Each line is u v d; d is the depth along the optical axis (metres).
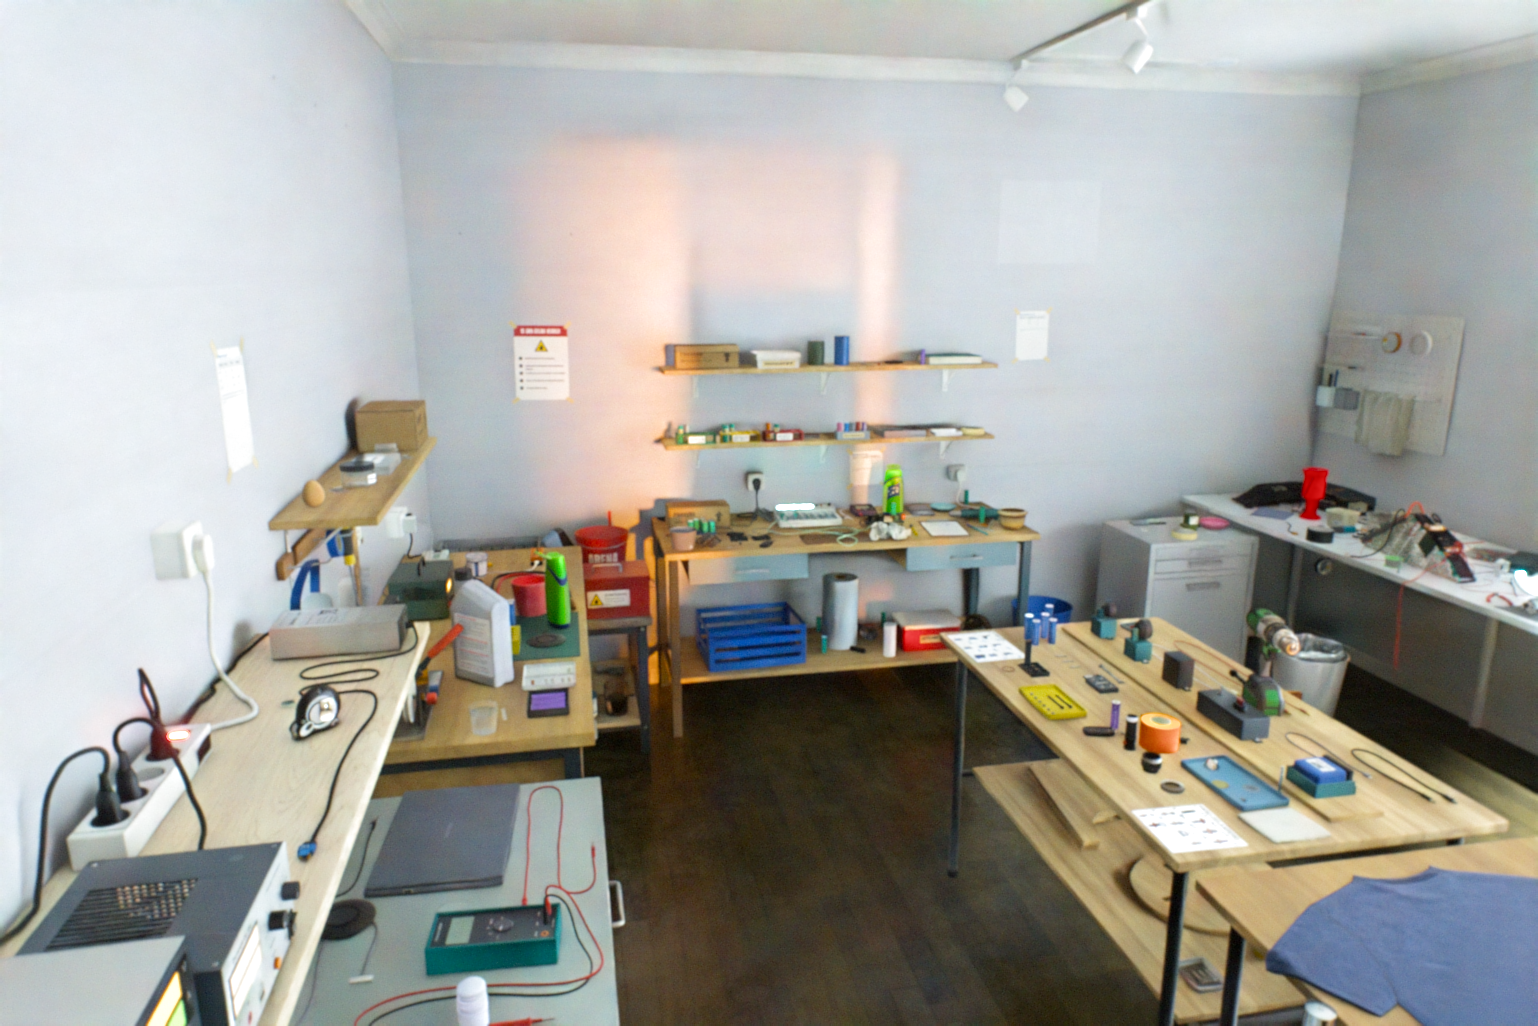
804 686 4.483
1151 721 2.240
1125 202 4.443
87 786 1.198
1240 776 2.117
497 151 3.889
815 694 4.399
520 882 1.690
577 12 3.330
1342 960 1.555
